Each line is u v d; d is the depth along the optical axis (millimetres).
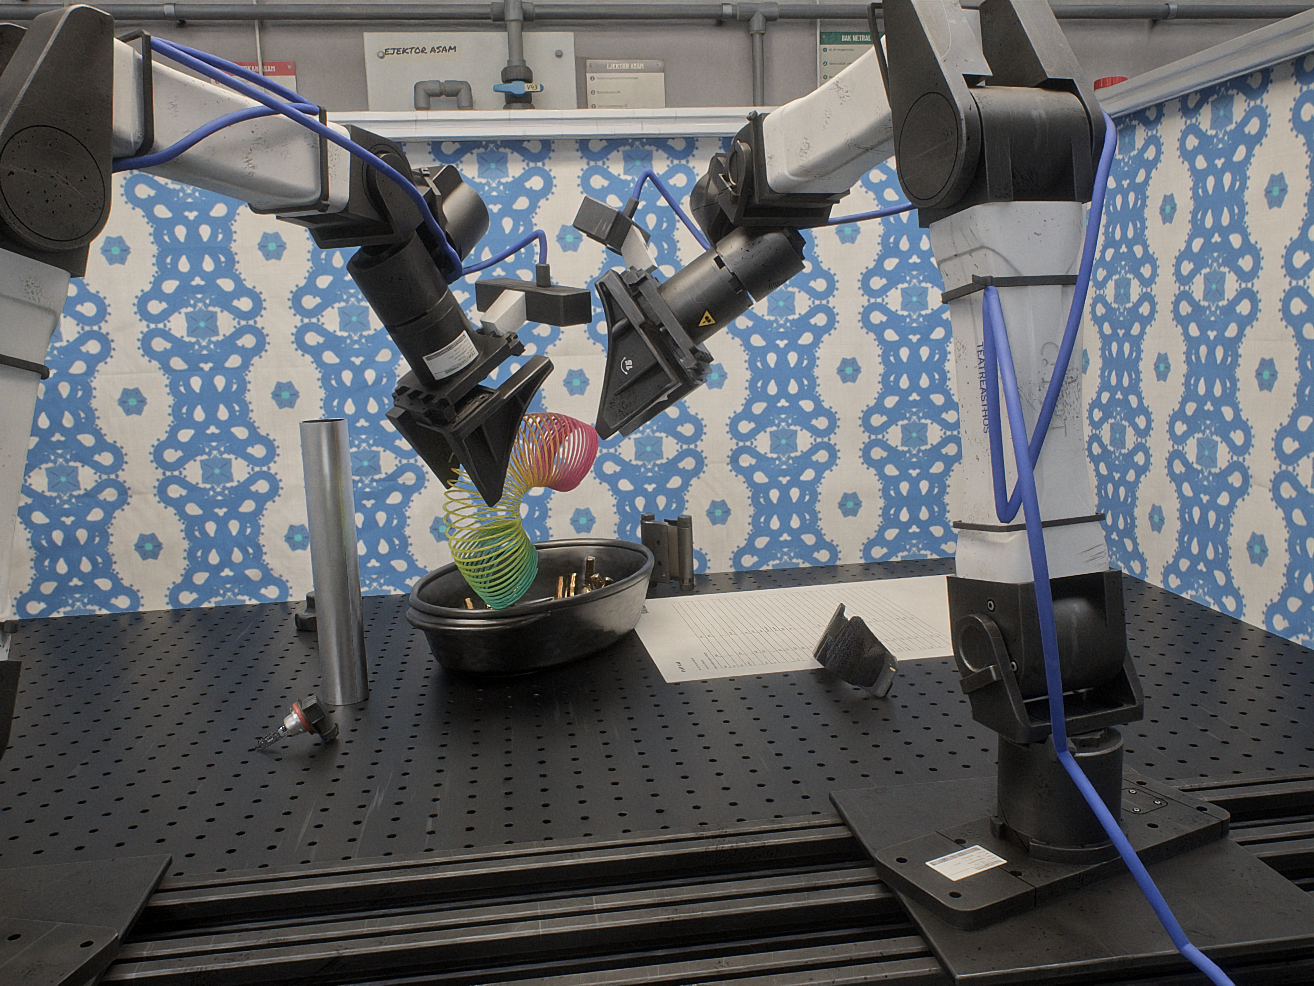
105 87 549
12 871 615
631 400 853
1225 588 1149
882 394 1409
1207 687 938
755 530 1414
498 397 823
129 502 1305
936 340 1408
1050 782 560
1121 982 519
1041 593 462
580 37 2098
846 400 1404
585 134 1283
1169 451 1234
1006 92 565
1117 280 1318
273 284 1289
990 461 582
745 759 823
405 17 1998
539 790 782
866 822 636
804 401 1397
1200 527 1186
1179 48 2261
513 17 1939
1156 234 1235
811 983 497
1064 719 523
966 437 600
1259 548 1093
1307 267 1006
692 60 2133
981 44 624
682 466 1389
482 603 1207
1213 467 1158
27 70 520
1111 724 572
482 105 2022
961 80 556
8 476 536
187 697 1007
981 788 676
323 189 696
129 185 1252
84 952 514
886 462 1424
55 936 528
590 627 1050
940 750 826
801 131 738
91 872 610
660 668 1040
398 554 1357
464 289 1319
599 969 554
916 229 1382
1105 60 2244
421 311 799
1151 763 790
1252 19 2273
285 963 531
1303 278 1012
